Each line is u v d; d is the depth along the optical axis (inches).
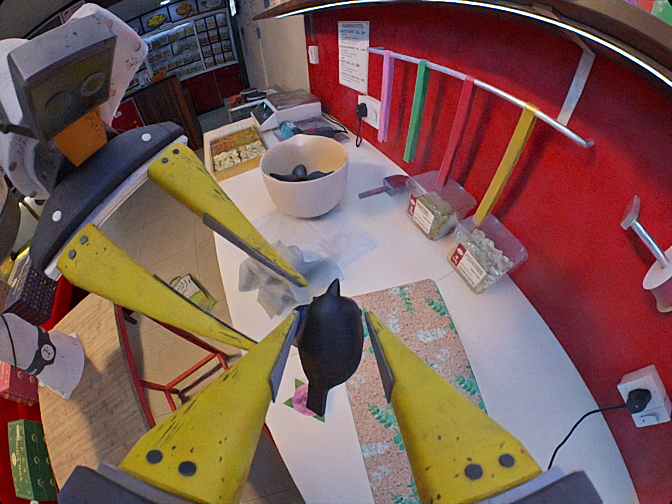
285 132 31.59
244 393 2.59
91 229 3.16
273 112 35.77
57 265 2.58
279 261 5.51
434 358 15.47
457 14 11.40
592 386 11.14
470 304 17.93
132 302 3.37
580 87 7.10
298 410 13.35
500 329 16.35
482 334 16.29
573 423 10.28
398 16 16.20
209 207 4.87
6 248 2.99
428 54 16.41
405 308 17.98
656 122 3.70
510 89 11.82
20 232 65.52
